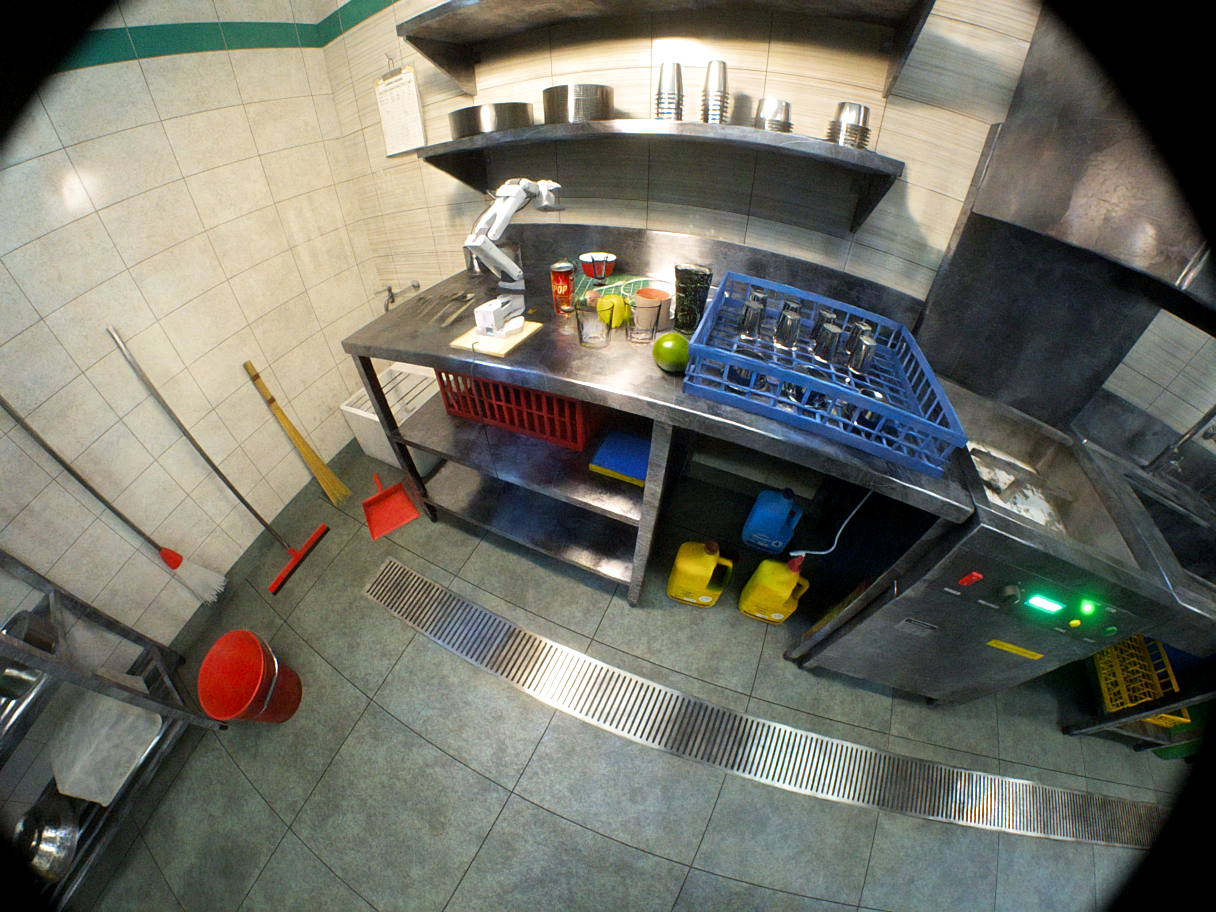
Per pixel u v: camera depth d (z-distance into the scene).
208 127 0.597
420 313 0.953
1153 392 0.411
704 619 1.234
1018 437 0.696
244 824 0.701
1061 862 0.402
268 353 1.200
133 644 0.845
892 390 0.666
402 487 1.660
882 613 0.682
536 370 0.698
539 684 1.109
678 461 1.483
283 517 1.502
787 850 0.706
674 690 1.078
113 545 0.763
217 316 0.943
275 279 1.099
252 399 1.200
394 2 0.584
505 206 0.618
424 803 0.846
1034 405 0.654
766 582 1.074
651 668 1.134
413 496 1.647
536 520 1.317
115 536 0.768
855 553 0.918
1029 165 0.287
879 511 0.838
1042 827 0.500
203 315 0.892
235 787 0.775
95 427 0.650
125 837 0.539
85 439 0.626
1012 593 0.435
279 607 1.262
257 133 0.744
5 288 0.310
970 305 0.625
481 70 0.738
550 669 1.142
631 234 1.004
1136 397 0.454
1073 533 0.525
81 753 0.564
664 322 0.780
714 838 0.764
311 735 0.946
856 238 0.730
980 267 0.553
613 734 1.000
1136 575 0.298
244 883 0.575
